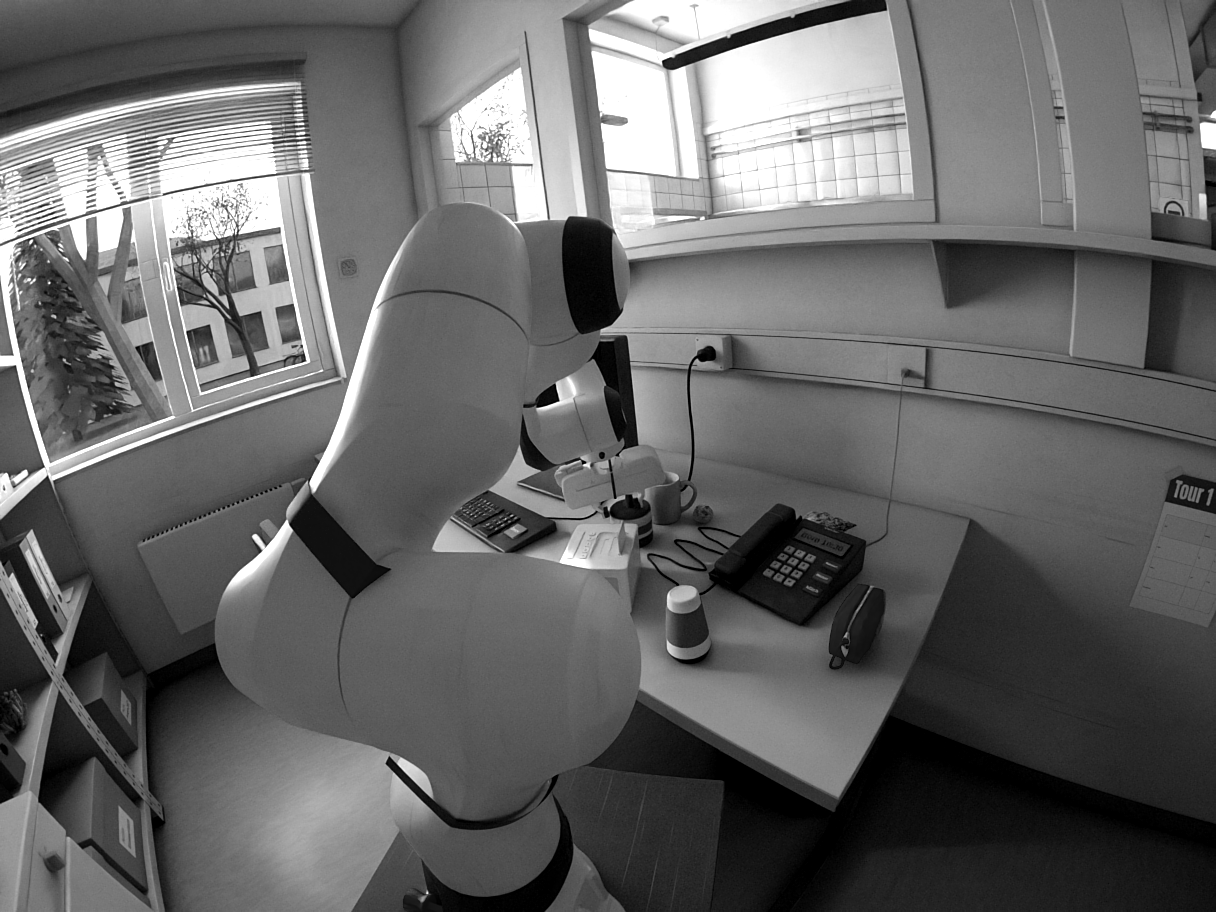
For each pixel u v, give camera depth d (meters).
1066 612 0.779
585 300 0.390
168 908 0.737
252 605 0.221
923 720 1.116
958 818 0.904
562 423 0.768
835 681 0.602
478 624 0.196
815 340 1.024
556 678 0.186
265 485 1.907
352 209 1.928
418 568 0.226
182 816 1.046
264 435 1.871
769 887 0.887
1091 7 0.356
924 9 0.597
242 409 1.781
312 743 1.403
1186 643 0.558
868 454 1.050
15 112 0.760
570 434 0.769
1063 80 0.464
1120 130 0.429
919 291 0.850
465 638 0.193
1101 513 0.688
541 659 0.189
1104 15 0.347
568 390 0.836
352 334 2.065
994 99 0.595
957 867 0.786
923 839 0.888
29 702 0.688
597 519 1.142
